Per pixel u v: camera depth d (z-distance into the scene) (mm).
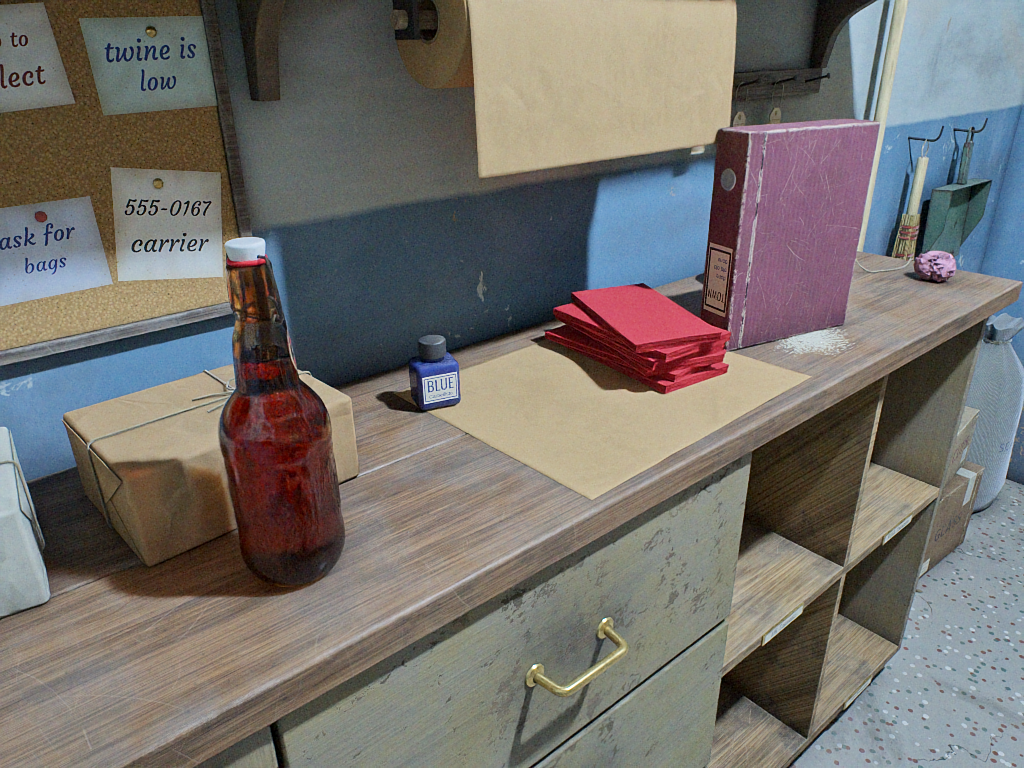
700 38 808
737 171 853
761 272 910
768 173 857
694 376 842
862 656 1486
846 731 1444
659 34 767
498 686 632
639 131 787
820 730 1345
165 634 499
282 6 648
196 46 657
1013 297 1178
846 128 886
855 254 975
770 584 1122
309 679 477
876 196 1594
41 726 433
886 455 1415
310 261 801
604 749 791
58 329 656
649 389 839
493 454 712
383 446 730
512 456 707
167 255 695
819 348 943
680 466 690
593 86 728
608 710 779
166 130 662
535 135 699
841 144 892
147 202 670
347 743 535
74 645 491
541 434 746
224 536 599
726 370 874
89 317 669
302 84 737
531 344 972
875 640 1525
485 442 733
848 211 940
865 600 1539
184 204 691
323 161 776
